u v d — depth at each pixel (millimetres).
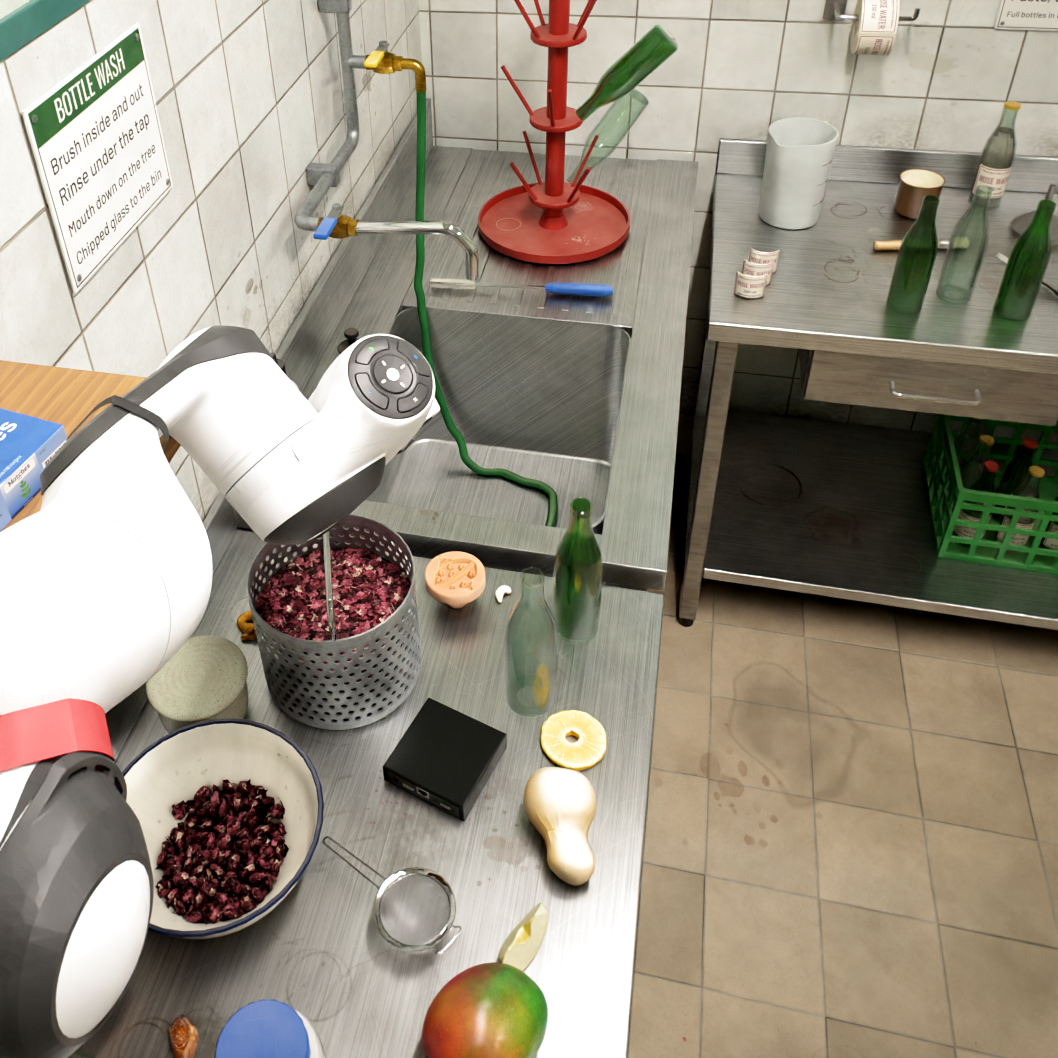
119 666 523
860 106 2236
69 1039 428
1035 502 2148
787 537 2371
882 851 1992
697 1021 1778
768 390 2708
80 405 912
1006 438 2425
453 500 2022
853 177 2310
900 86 2192
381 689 1254
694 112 2331
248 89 1486
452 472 2085
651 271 2031
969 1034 1740
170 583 564
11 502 797
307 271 1805
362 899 1116
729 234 2164
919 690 2266
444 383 2072
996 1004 1774
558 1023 1011
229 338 797
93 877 434
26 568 505
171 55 1256
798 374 2658
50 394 927
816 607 2459
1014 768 2111
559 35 1936
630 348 1836
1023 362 1812
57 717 478
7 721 471
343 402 776
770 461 2572
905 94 2199
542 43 1924
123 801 479
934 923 1883
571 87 2367
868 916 1899
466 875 1130
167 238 1294
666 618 2457
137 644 534
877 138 2266
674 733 2215
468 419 2111
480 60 2383
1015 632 2373
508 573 1467
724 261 2083
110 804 465
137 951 456
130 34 1149
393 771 1201
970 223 2147
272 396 791
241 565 1506
